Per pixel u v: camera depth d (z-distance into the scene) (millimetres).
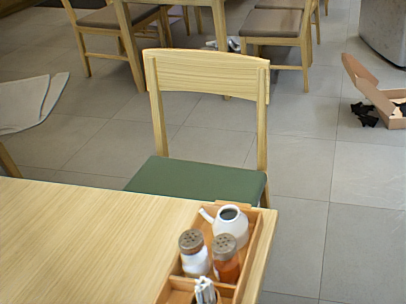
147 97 2469
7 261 646
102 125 2202
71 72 2772
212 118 2261
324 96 2475
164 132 1317
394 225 1584
